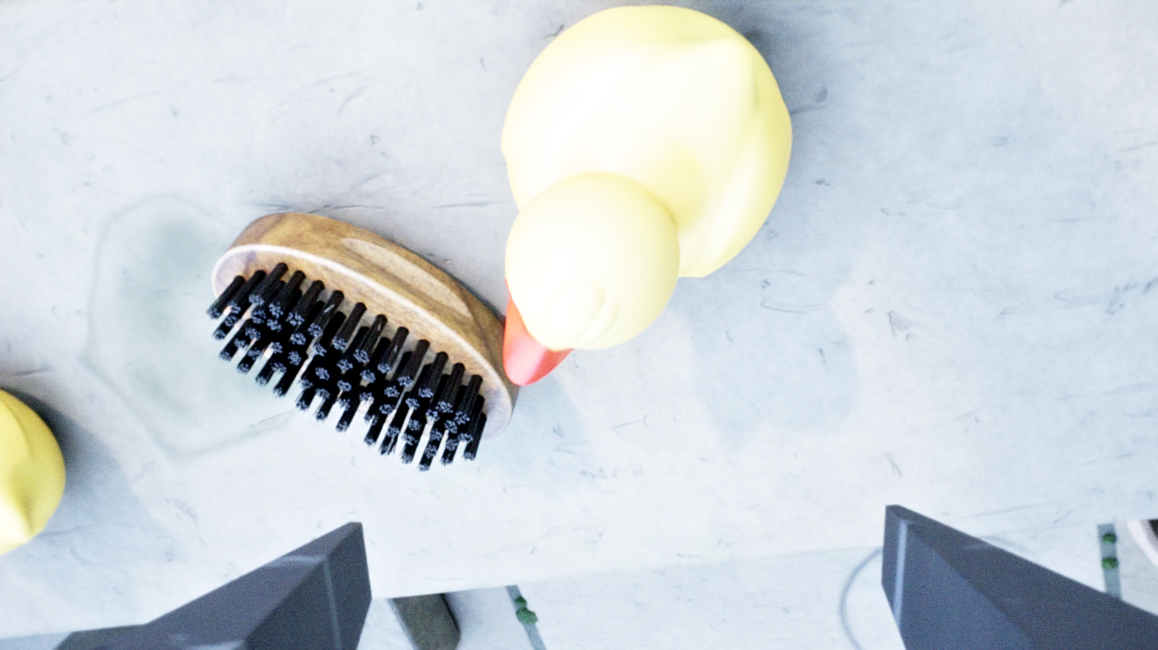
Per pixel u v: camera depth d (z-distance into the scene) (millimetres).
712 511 380
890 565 120
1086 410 332
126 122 340
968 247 312
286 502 416
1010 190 301
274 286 312
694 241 276
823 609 1150
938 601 106
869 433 351
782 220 318
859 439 353
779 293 331
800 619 1163
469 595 1236
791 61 293
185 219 356
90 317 385
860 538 375
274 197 345
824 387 345
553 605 1220
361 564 123
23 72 338
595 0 294
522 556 409
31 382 407
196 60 325
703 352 347
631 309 245
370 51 313
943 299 322
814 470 363
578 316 241
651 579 1172
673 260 253
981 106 290
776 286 329
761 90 264
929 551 108
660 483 378
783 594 1149
